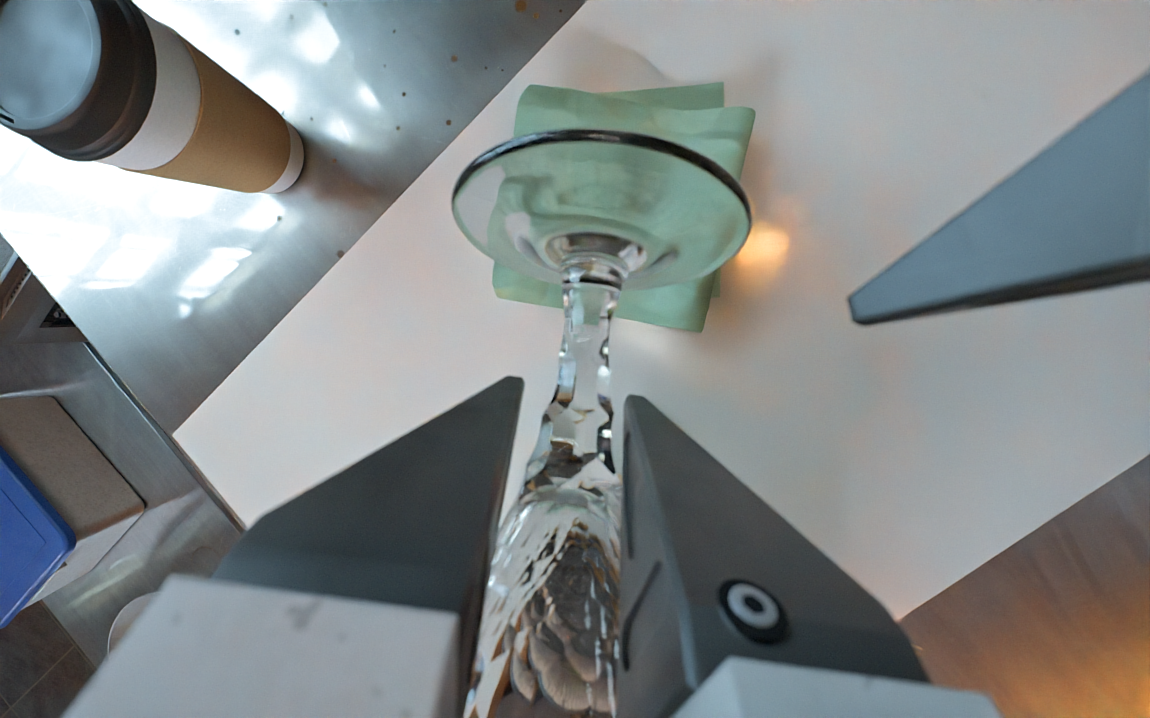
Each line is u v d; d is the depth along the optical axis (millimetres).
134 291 283
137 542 1031
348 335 261
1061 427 211
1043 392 211
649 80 227
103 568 1050
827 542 231
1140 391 206
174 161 190
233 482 280
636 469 79
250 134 213
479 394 89
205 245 274
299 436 271
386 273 255
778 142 220
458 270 249
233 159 211
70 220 286
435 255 250
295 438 271
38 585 874
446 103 246
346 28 251
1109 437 209
